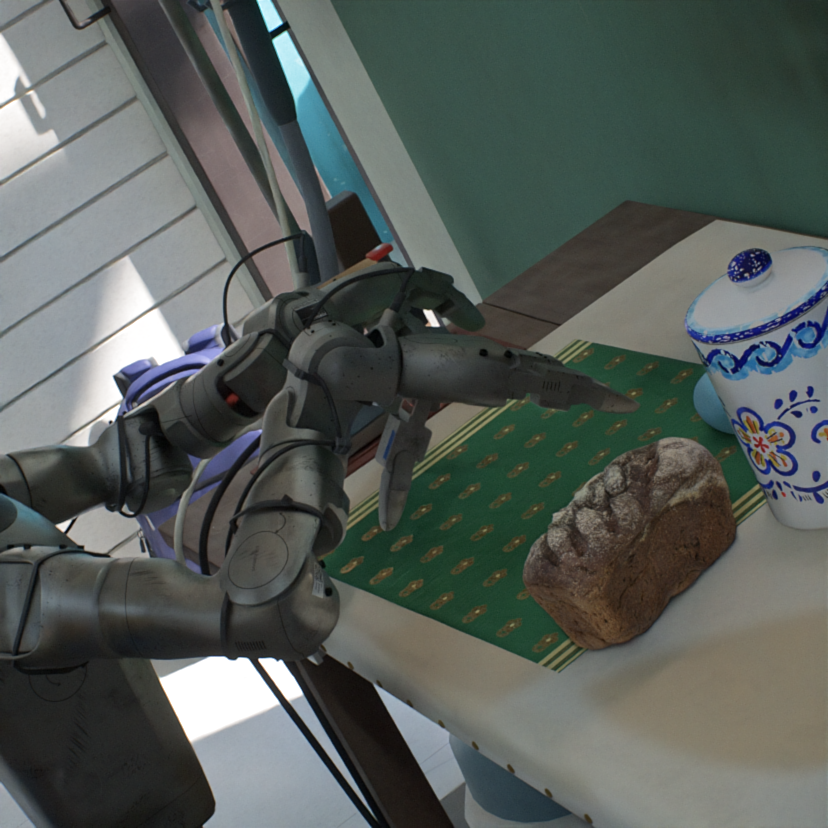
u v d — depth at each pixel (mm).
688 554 1786
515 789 2951
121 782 1760
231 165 4037
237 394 1932
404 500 1697
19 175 3979
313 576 1561
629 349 2216
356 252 3176
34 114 3972
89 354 4083
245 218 4064
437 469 2184
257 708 3836
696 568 1798
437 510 2112
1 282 3995
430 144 3066
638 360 2186
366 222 3175
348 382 1646
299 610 1553
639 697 1705
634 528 1740
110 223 4061
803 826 1516
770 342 1716
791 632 1687
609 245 2540
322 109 5315
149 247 4098
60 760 1733
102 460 1978
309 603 1558
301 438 1628
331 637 2040
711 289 1796
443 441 2231
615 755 1657
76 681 1727
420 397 1668
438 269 3310
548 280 2535
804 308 1710
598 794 1640
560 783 1694
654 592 1767
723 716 1637
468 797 3078
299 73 5277
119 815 1767
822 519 1780
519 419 2195
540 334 2422
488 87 2810
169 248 4115
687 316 1781
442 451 2213
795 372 1725
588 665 1774
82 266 4052
